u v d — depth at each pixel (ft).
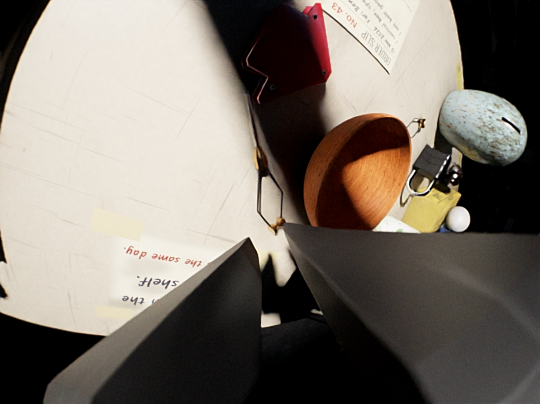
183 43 0.208
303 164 0.554
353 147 0.595
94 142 0.191
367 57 0.451
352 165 0.648
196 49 0.230
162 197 0.349
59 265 0.195
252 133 0.396
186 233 0.433
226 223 0.499
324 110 0.488
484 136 0.688
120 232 0.305
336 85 0.460
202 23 0.202
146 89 0.216
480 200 6.654
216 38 0.237
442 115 0.874
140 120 0.240
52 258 0.175
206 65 0.262
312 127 0.499
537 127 4.910
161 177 0.327
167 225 0.387
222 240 0.518
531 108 5.055
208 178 0.402
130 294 0.382
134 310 0.409
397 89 0.602
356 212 0.687
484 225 6.384
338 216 0.658
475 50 5.657
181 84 0.255
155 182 0.322
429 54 0.582
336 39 0.370
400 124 0.448
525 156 5.422
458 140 0.853
